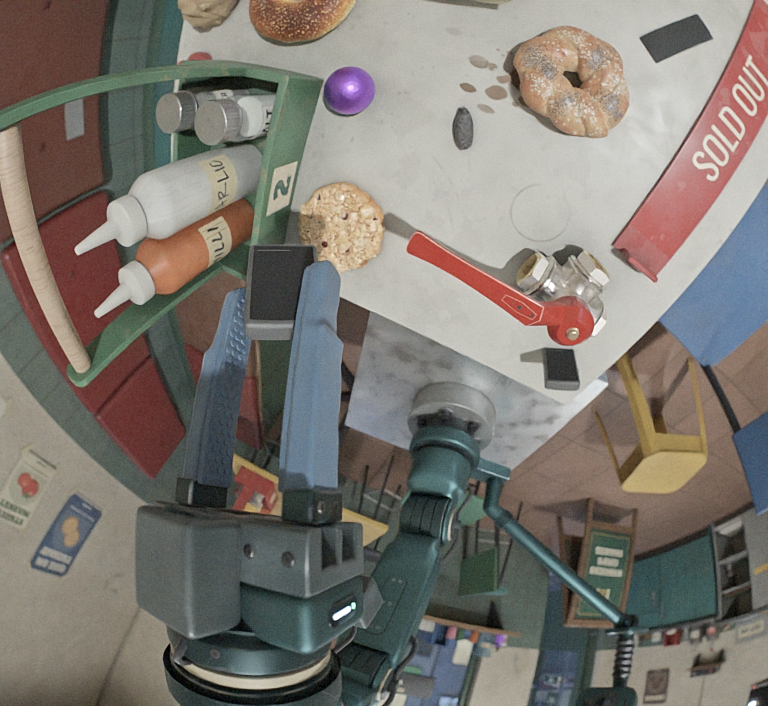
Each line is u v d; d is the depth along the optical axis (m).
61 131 0.318
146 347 0.988
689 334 0.519
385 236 0.310
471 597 2.202
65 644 0.560
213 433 0.119
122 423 0.961
